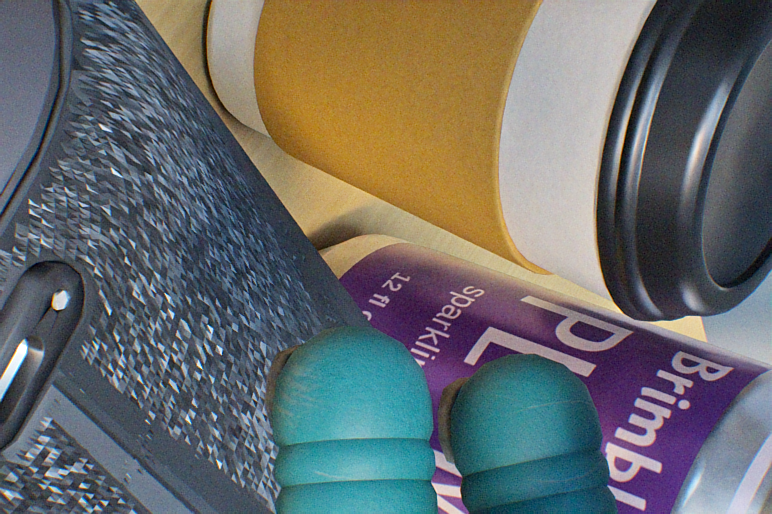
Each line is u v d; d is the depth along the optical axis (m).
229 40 0.316
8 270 0.162
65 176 0.166
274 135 0.319
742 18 0.261
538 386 0.128
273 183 0.354
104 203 0.169
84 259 0.167
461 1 0.282
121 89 0.174
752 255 0.295
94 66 0.172
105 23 0.177
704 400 0.308
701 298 0.277
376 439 0.121
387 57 0.289
